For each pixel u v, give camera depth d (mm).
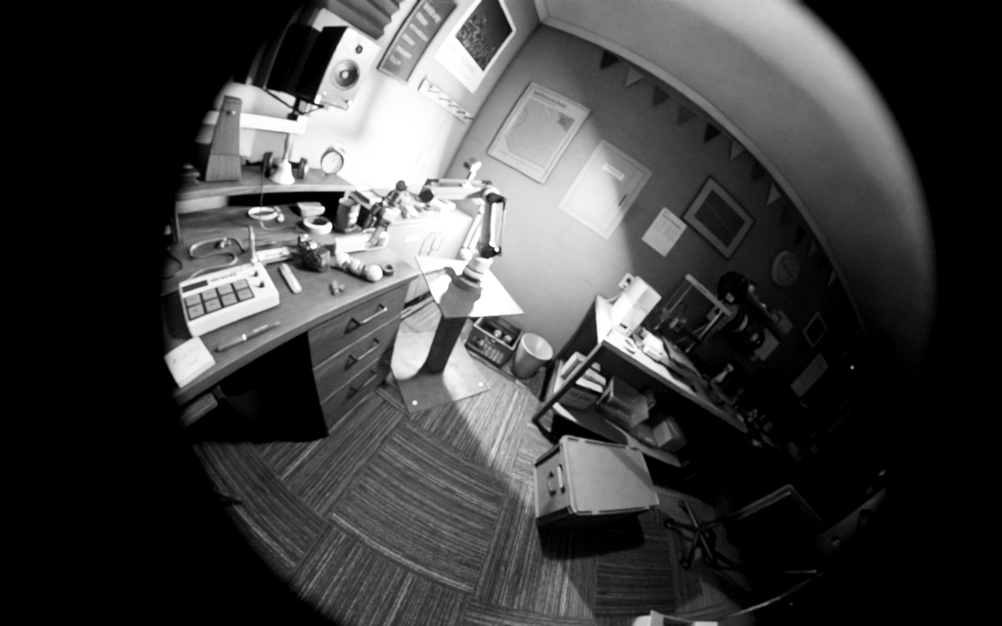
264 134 318
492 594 469
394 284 639
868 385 1448
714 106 1022
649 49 885
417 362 1243
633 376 1878
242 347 204
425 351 1347
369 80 545
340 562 307
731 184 1233
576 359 1566
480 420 1196
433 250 1280
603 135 1283
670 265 1516
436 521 637
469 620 346
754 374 1695
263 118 275
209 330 156
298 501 368
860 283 1002
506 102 1273
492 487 899
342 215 624
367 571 338
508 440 1182
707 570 783
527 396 1561
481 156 1439
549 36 1037
